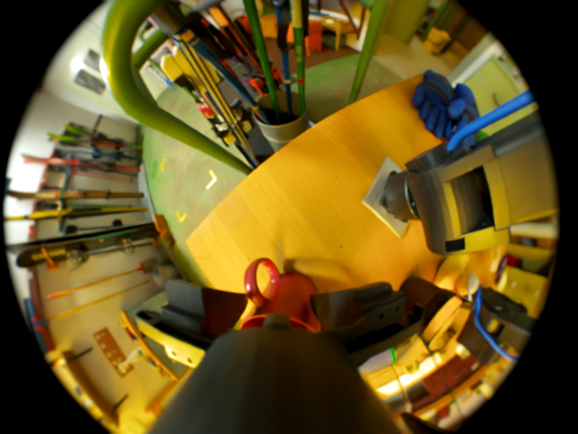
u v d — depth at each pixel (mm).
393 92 144
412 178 63
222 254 211
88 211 404
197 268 1124
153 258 1095
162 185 1219
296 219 189
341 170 176
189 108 1161
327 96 873
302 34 82
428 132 134
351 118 169
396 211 130
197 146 156
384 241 166
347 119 170
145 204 1260
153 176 1272
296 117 484
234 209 205
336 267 180
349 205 176
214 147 185
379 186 157
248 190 200
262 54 119
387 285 58
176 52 85
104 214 611
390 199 134
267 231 196
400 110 146
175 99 1256
